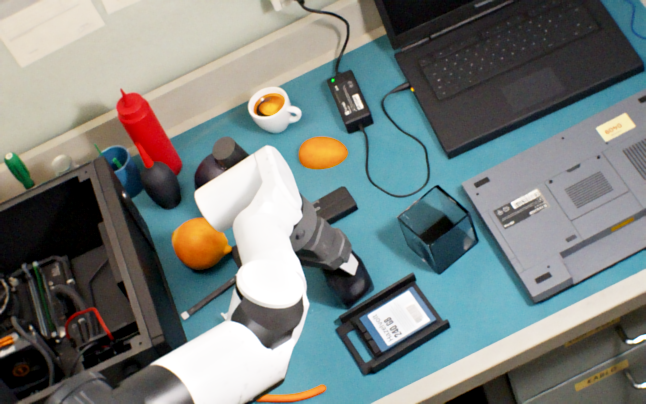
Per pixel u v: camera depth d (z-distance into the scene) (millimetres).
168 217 2309
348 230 2200
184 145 2390
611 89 2224
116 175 2298
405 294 2090
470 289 2081
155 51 2322
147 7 2252
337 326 2104
